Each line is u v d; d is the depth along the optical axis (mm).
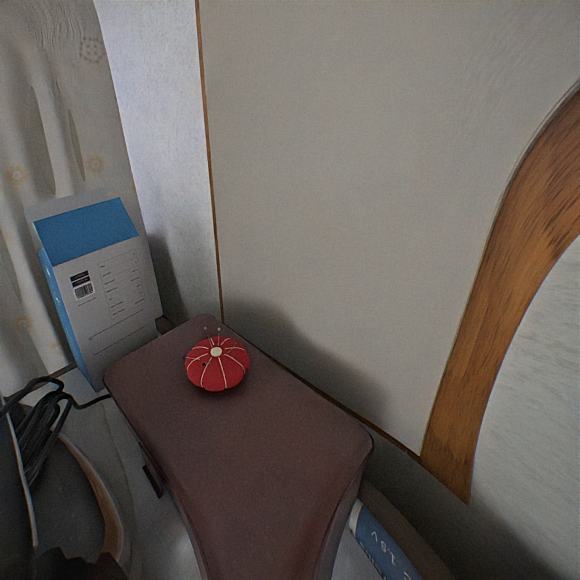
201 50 454
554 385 294
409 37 248
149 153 702
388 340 357
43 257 430
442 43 236
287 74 344
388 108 278
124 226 469
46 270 434
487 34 223
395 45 257
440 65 240
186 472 280
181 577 310
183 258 744
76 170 569
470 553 425
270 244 452
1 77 458
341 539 321
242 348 390
